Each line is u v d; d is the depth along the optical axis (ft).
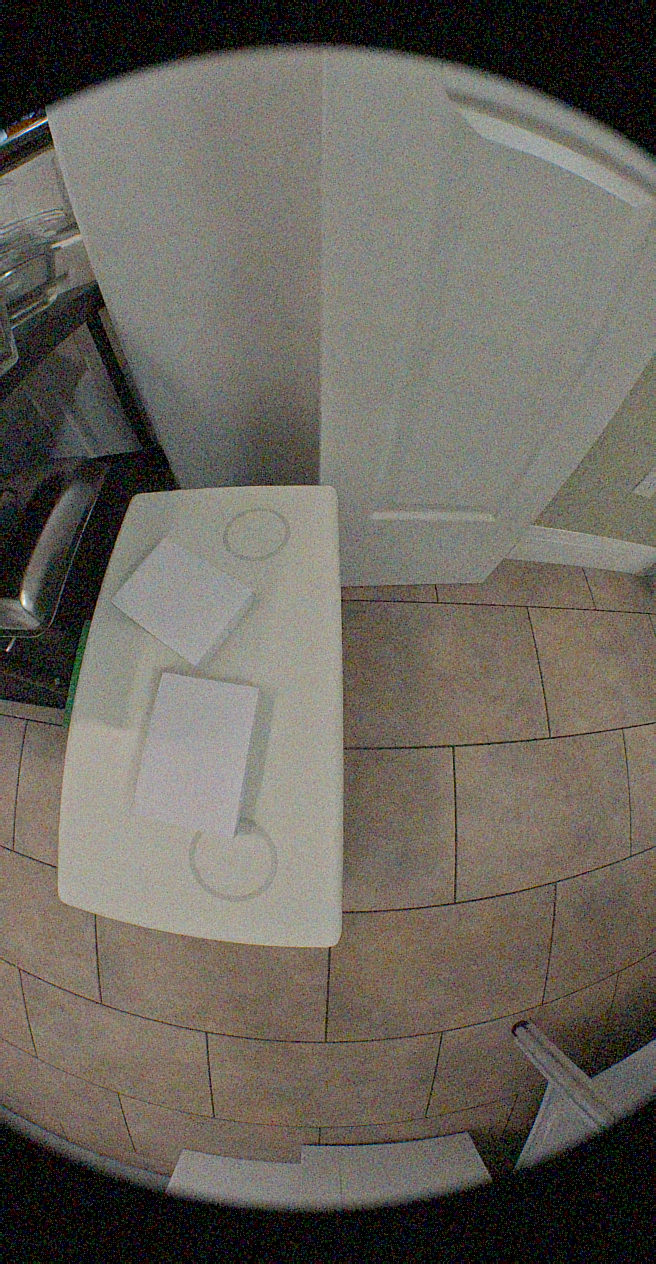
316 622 1.164
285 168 0.555
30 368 0.796
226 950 1.591
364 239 0.586
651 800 1.819
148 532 1.330
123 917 0.782
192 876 0.849
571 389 0.978
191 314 1.119
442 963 1.523
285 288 1.036
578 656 2.319
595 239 0.415
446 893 1.724
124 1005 1.346
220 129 0.380
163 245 0.800
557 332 0.767
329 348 0.928
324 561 1.259
